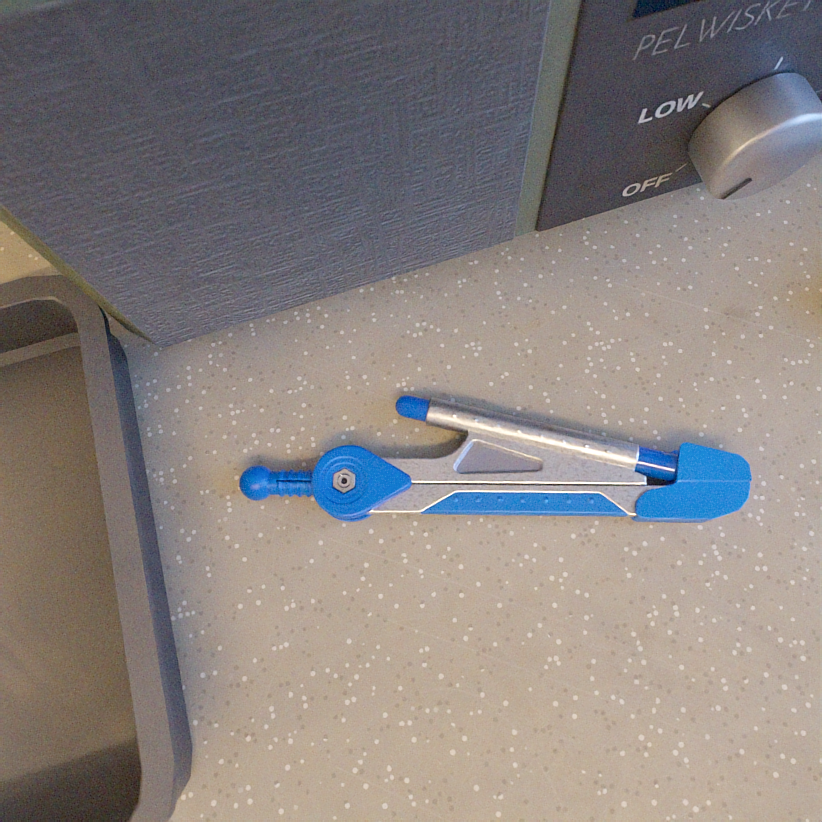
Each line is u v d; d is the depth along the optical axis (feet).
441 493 0.640
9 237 0.781
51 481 0.675
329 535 0.657
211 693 0.615
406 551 0.649
